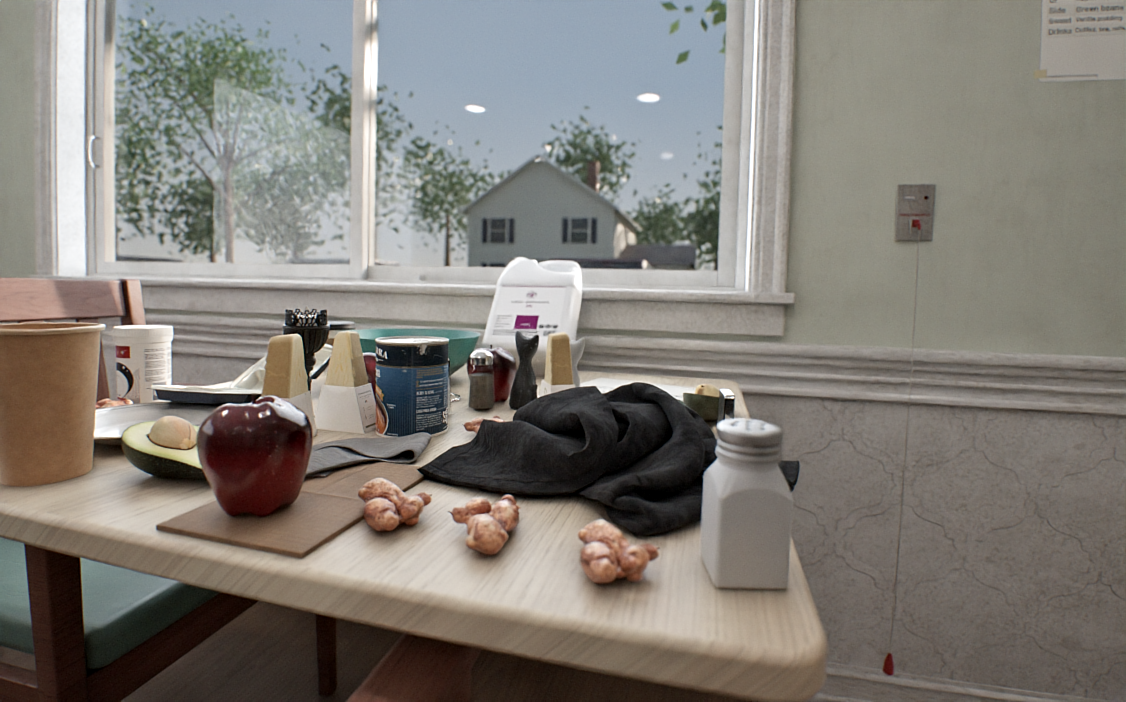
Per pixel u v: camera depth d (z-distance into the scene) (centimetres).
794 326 117.8
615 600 30.7
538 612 29.4
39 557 61.2
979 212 108.0
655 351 123.7
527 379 79.5
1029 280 106.3
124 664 71.3
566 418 49.5
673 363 123.7
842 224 114.4
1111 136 101.6
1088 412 103.7
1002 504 109.0
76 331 44.8
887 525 114.6
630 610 29.7
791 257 117.3
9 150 175.2
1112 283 102.8
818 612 118.9
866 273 113.7
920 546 113.2
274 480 38.3
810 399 117.4
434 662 34.5
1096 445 104.4
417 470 50.6
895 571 114.6
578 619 28.9
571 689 122.0
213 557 34.4
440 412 64.6
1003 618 109.8
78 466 46.3
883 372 113.1
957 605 111.9
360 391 64.9
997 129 106.5
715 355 120.4
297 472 40.0
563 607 29.9
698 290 131.6
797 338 117.7
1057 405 105.0
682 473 43.7
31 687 64.1
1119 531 104.0
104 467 49.1
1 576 77.3
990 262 107.9
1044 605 107.8
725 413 65.1
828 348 113.8
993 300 108.1
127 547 36.2
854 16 111.9
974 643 111.3
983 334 108.8
